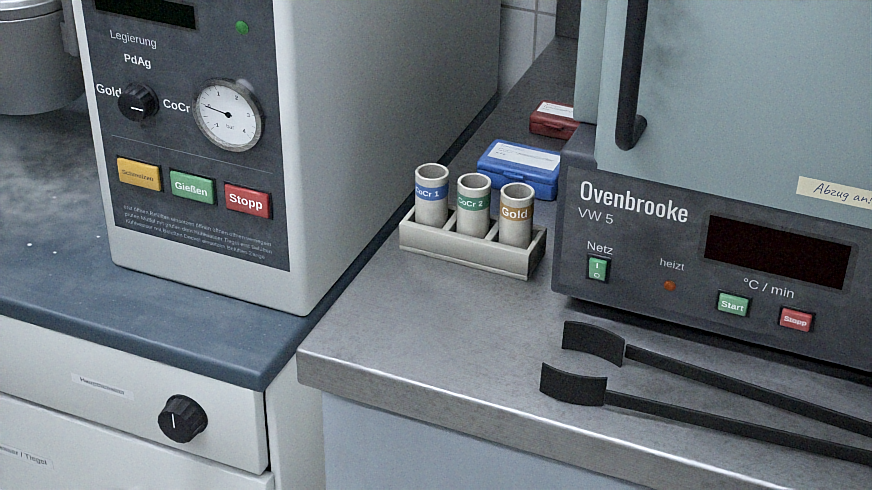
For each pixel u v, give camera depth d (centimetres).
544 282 122.2
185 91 120.7
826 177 101.2
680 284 111.6
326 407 121.9
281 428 130.6
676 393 109.4
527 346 114.3
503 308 118.8
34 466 145.8
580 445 106.3
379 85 133.4
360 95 129.5
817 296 107.0
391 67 135.2
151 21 118.0
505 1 168.1
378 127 135.7
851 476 101.6
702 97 101.9
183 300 132.7
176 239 131.3
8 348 136.8
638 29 95.7
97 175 152.4
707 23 98.6
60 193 149.1
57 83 142.4
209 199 126.0
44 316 131.4
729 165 104.0
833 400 108.9
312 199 124.7
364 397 113.3
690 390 109.7
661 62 101.7
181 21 116.6
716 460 102.9
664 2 99.0
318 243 128.3
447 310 118.5
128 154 127.8
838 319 107.3
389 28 132.4
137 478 139.3
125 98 121.4
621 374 111.4
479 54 159.8
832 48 95.7
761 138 101.7
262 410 128.1
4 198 148.1
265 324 129.6
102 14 119.9
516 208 119.7
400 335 115.4
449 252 124.0
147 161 127.3
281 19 112.3
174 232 130.9
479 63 160.6
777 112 100.0
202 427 130.0
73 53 140.1
